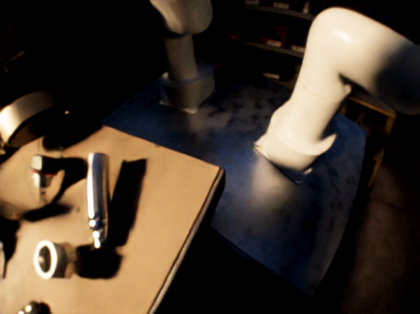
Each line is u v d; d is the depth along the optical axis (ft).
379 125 3.882
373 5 4.340
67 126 0.565
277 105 1.367
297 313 1.862
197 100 1.372
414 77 0.228
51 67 4.543
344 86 0.516
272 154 1.009
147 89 1.672
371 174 2.726
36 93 0.364
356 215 2.629
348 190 0.894
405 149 3.275
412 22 3.573
